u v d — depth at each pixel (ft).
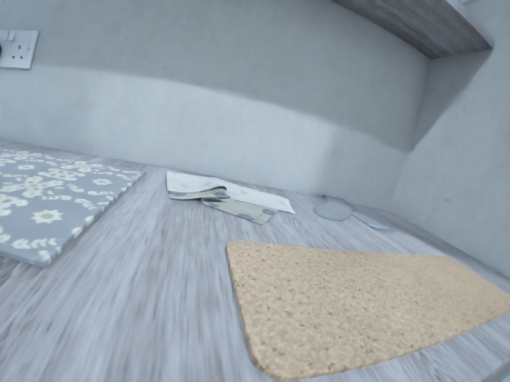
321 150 1.569
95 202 0.619
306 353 0.294
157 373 0.224
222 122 1.394
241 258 0.542
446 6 0.823
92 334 0.246
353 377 0.265
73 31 1.019
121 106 1.246
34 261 0.315
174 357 0.256
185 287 0.408
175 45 1.187
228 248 0.575
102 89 1.187
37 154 0.926
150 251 0.492
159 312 0.329
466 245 1.102
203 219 0.750
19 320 0.212
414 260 0.756
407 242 1.015
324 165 1.610
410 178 1.664
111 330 0.265
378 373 0.272
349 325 0.369
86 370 0.193
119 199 0.727
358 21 1.299
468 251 1.079
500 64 0.907
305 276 0.520
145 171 1.170
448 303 0.478
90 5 0.984
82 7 0.976
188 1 1.101
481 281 0.653
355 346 0.317
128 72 1.188
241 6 1.165
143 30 1.117
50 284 0.297
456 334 0.354
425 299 0.489
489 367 0.261
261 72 1.331
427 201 1.470
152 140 1.351
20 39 0.922
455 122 1.284
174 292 0.386
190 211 0.790
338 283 0.514
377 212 1.596
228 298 0.408
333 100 1.467
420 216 1.509
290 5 1.204
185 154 1.417
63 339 0.219
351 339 0.333
